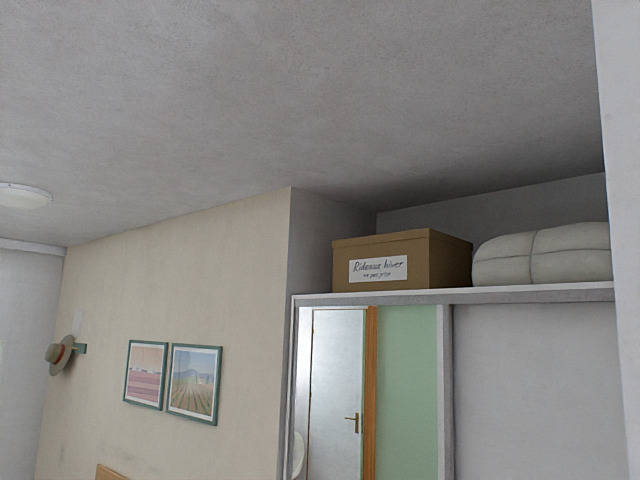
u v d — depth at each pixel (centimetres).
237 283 244.7
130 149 188.9
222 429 234.0
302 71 128.2
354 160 191.8
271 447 208.4
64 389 380.8
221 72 130.2
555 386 140.0
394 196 238.8
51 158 202.5
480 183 214.2
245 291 239.1
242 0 101.6
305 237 230.8
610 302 133.7
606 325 133.5
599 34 42.8
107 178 226.9
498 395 151.0
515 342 150.0
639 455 35.9
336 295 199.0
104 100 148.8
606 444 129.0
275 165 200.9
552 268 152.1
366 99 142.1
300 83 134.4
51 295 419.9
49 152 195.5
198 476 241.3
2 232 372.1
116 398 316.6
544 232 160.3
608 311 133.7
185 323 272.8
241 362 232.2
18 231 365.7
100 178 227.3
